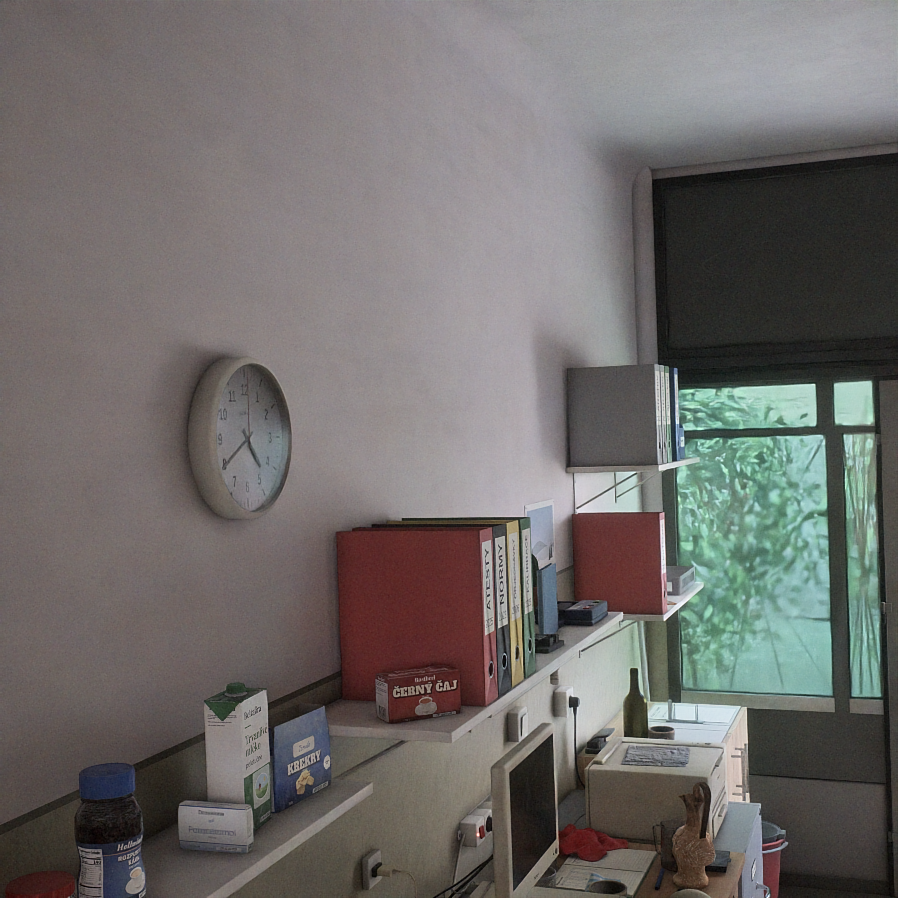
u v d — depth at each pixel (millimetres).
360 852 2325
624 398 3764
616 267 4596
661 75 3560
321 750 1882
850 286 4634
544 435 3605
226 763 1670
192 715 1794
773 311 4739
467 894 2703
